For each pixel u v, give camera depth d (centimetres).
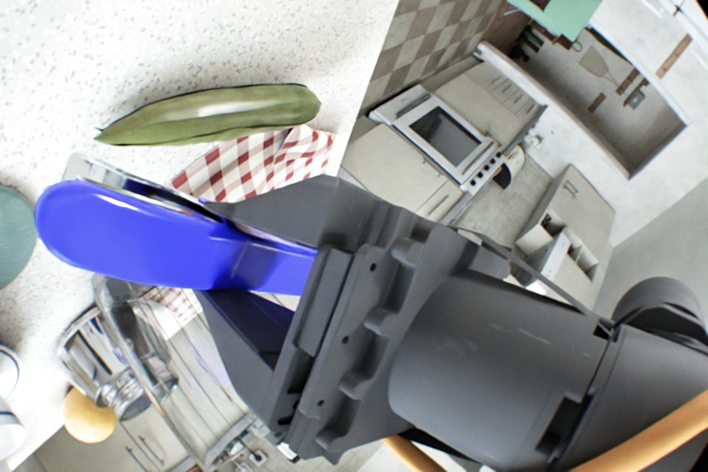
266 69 24.9
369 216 10.2
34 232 16.3
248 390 10.8
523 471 7.4
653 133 362.4
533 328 8.6
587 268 273.8
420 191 221.7
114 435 124.2
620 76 358.8
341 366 9.6
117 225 9.6
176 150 23.9
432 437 12.6
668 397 5.3
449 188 228.3
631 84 352.0
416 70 257.2
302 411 9.3
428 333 9.9
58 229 8.3
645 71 207.2
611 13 201.4
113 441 122.6
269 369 10.4
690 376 5.4
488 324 9.2
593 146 290.0
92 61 13.4
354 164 220.2
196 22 16.8
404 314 10.0
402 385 10.1
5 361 17.8
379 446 200.4
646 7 172.3
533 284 227.5
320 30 25.7
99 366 25.8
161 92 18.9
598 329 8.5
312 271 10.1
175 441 131.5
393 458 198.8
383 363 10.0
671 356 6.2
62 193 8.2
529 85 306.0
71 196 8.3
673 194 242.6
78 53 12.3
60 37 10.9
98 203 8.9
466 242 11.5
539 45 402.0
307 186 11.1
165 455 127.0
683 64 174.0
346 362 9.7
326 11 24.2
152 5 13.7
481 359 8.7
